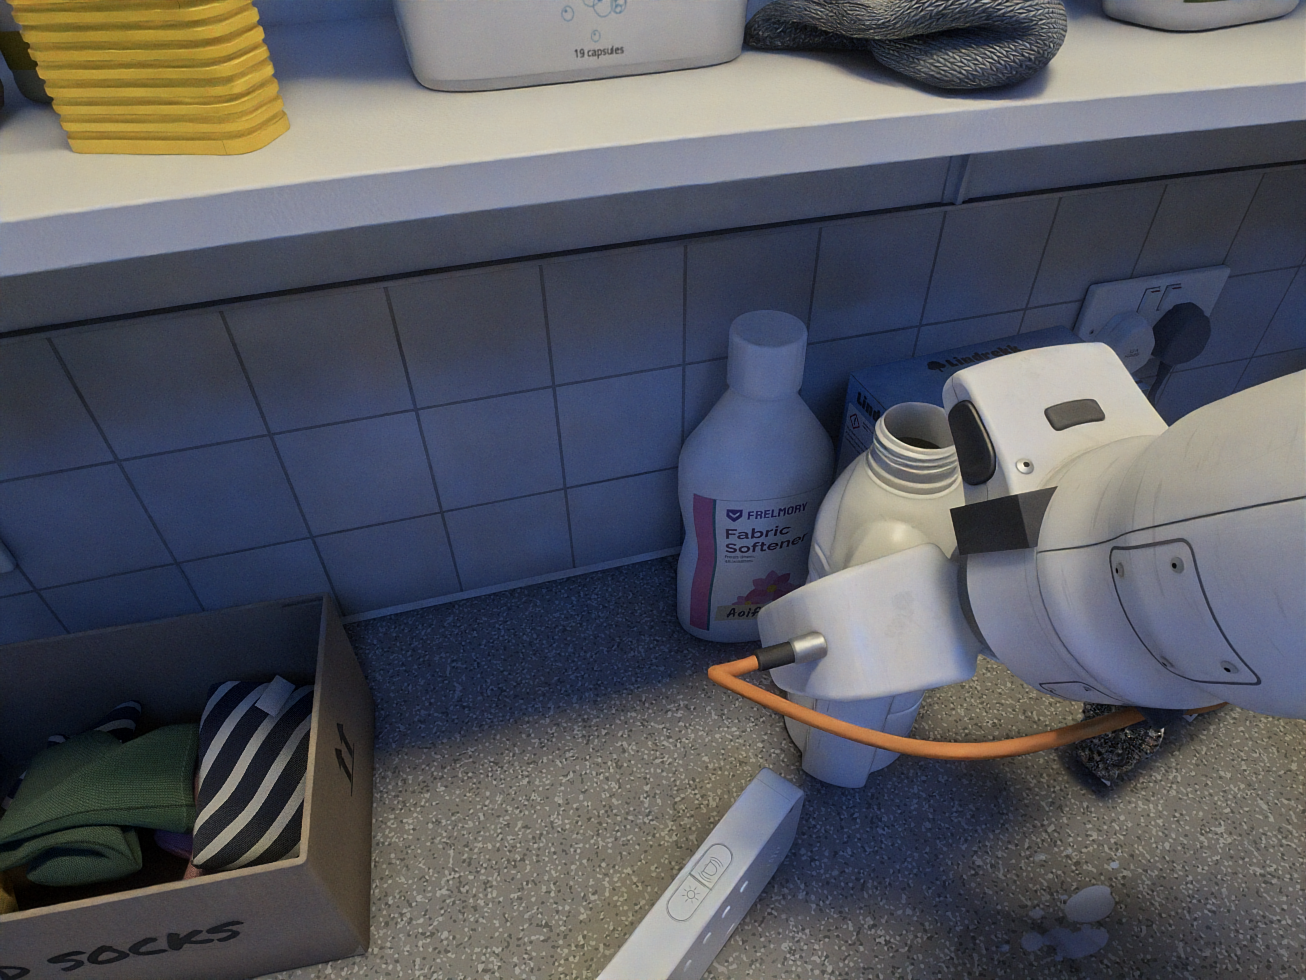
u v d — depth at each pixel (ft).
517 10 0.966
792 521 1.908
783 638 1.147
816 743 1.749
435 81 1.016
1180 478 0.651
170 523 1.910
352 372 1.790
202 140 0.859
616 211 1.744
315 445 1.883
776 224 1.855
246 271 1.611
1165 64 1.102
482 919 1.671
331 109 0.981
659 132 0.894
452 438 1.975
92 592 1.974
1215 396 2.699
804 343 1.649
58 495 1.782
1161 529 0.658
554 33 0.996
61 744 1.575
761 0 1.425
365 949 1.612
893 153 0.966
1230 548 0.590
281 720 1.653
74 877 1.448
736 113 0.941
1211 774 1.882
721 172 0.924
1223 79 1.048
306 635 1.839
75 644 1.715
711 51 1.078
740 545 1.943
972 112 0.959
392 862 1.762
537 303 1.805
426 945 1.633
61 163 0.865
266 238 0.835
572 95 1.004
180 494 1.867
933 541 1.380
